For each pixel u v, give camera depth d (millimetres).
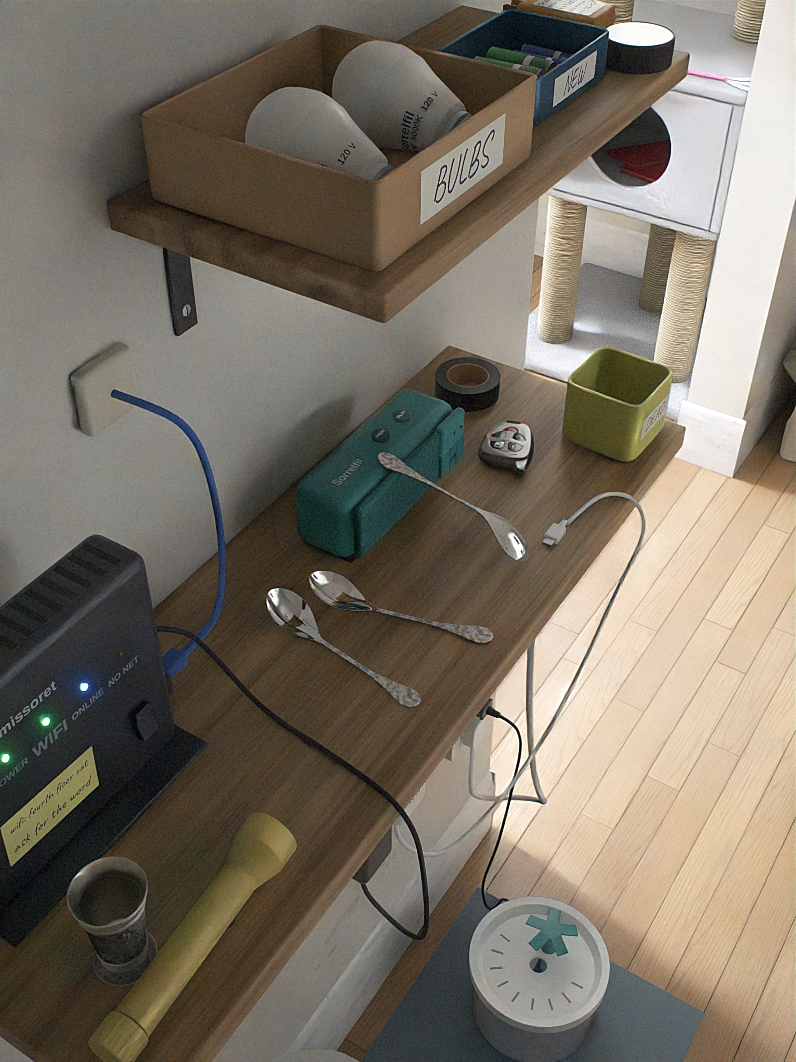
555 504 966
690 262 2555
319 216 624
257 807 748
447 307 1113
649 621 2233
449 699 813
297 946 696
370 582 899
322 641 852
